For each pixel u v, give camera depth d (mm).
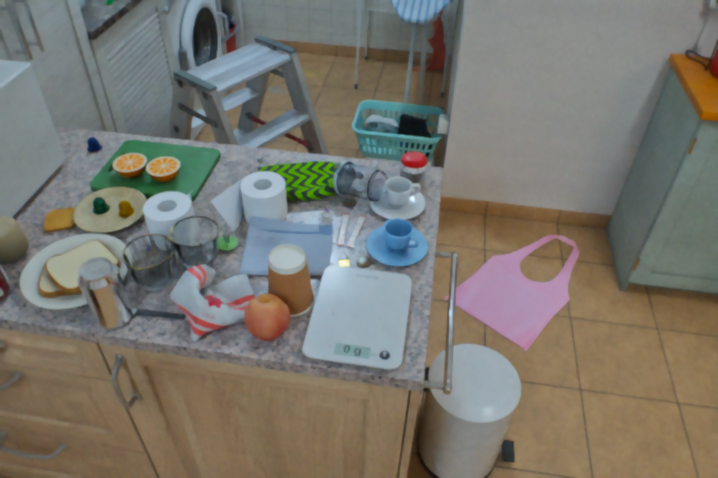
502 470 1797
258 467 1308
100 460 1429
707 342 2185
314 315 1039
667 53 2109
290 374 1040
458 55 2341
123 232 1218
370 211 1287
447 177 2622
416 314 1070
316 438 1180
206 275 1058
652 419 1938
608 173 2478
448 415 1541
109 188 1291
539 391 2012
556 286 2382
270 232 1216
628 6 2024
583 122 2342
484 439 1572
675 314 2286
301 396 1091
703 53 2088
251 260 1151
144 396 1175
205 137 3153
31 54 1671
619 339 2188
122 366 1112
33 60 1745
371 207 1274
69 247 1161
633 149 2385
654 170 2166
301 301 1048
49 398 1249
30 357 1146
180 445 1311
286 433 1185
